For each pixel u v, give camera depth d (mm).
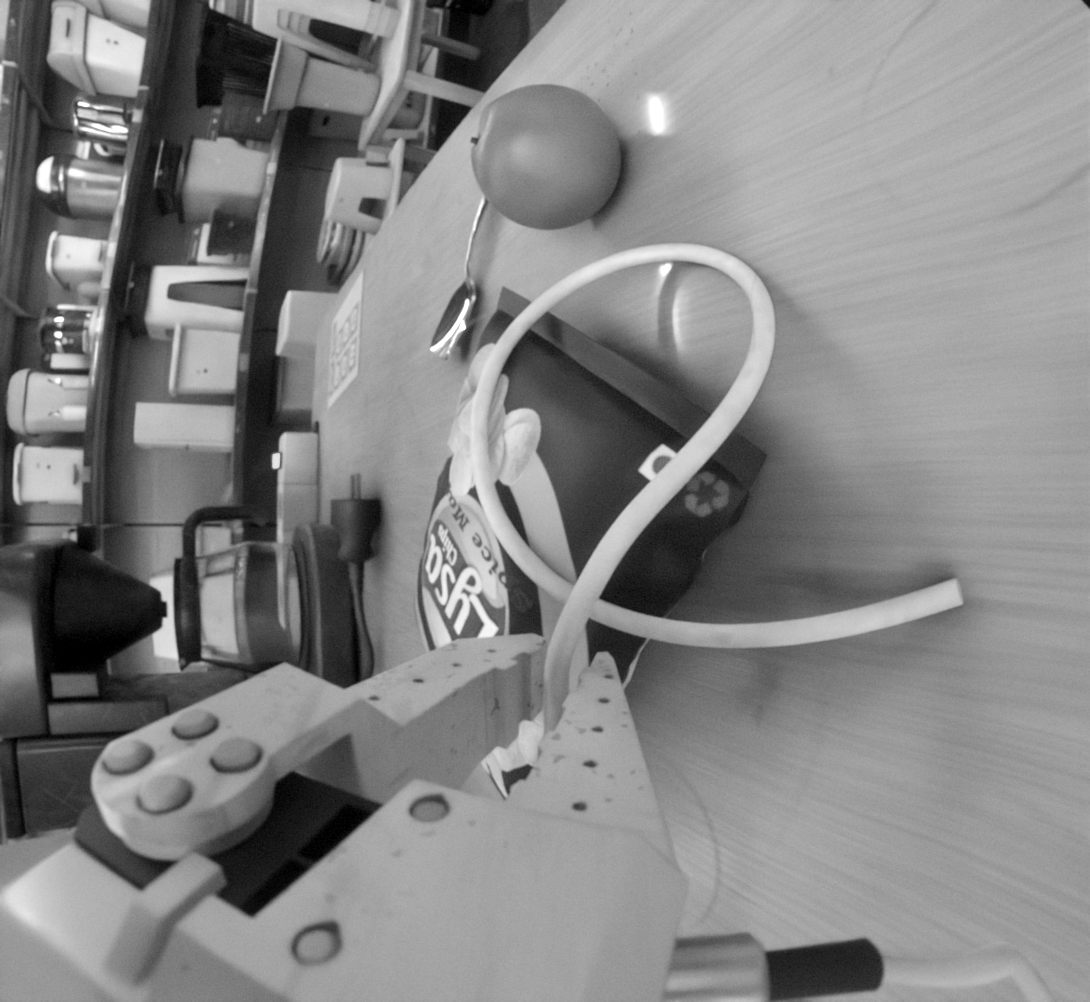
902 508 102
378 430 432
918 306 96
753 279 126
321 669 460
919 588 98
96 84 1957
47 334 1799
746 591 138
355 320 515
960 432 91
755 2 121
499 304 200
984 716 84
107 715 363
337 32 2726
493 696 108
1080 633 70
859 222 106
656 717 165
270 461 2725
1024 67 73
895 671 102
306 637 488
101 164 1868
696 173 149
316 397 711
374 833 53
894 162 96
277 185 2650
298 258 2747
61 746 343
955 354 90
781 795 124
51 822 335
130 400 2341
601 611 130
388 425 408
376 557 433
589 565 106
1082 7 65
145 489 2398
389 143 2256
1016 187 76
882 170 99
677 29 149
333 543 487
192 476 2521
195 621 443
